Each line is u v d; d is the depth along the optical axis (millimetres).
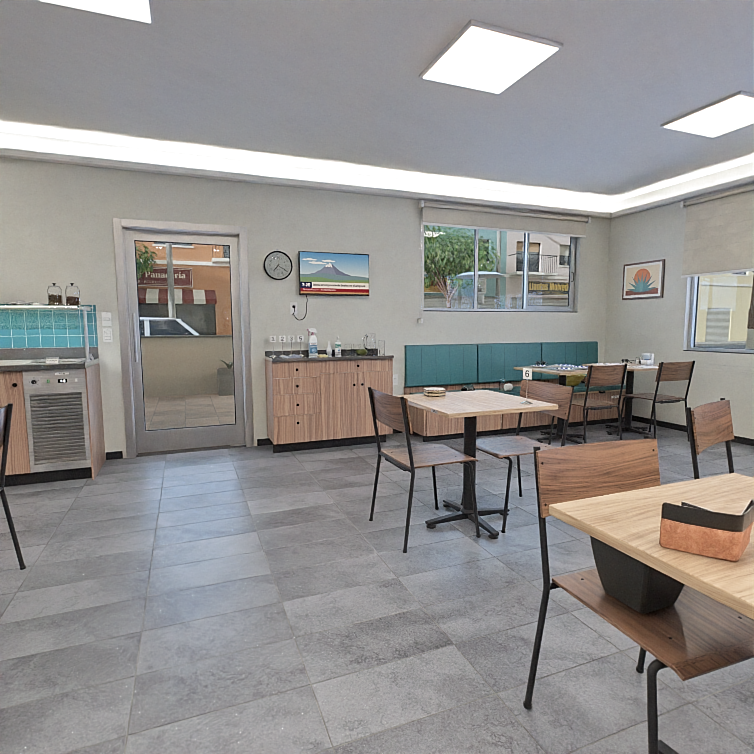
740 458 4363
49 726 1468
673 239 5489
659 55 2836
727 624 1221
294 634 1901
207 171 4388
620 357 6228
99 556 2552
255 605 2099
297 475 3920
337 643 1846
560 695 1582
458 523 2958
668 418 5641
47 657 1774
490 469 4061
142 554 2573
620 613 1270
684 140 4149
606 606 1301
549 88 3227
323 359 4593
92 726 1467
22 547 2660
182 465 4215
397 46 2734
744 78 3106
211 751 1379
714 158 4603
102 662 1747
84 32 2592
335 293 4972
